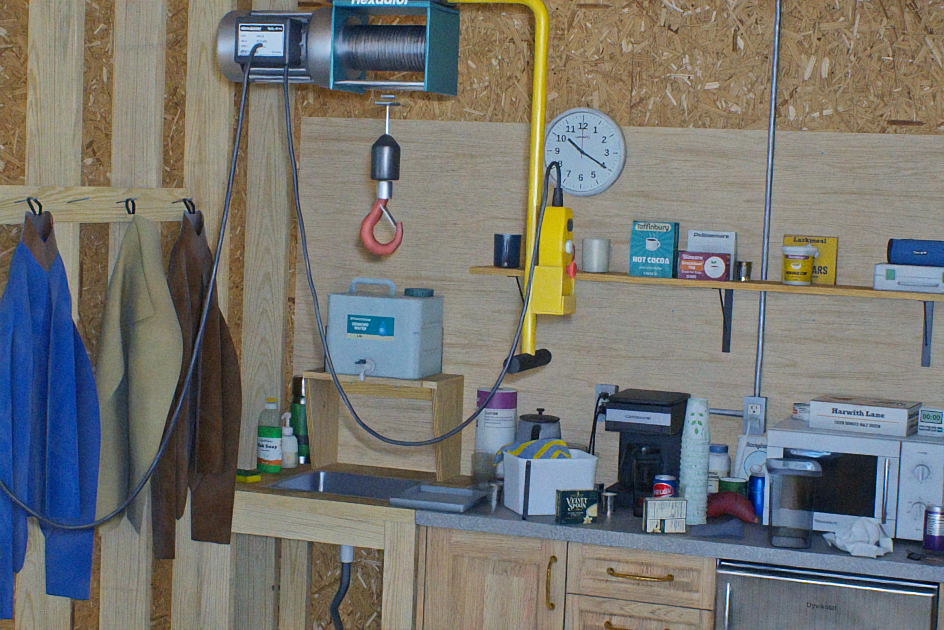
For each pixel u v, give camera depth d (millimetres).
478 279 5426
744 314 5157
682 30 5184
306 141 5593
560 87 5318
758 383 5125
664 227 5042
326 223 5586
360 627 5641
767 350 5140
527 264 2873
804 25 5065
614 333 5291
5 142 4416
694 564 4652
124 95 4852
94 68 4774
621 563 4727
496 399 5291
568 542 4779
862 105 5023
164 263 5192
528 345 2880
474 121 5416
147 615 4946
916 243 4857
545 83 2851
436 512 4846
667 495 4823
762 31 5106
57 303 4228
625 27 5241
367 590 5626
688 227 5198
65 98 4447
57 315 4232
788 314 5114
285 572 5637
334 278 5588
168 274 5218
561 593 4780
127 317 4607
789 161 5088
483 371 5438
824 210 5062
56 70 4451
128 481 4777
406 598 4930
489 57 5388
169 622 5359
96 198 4526
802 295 5097
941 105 4951
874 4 4996
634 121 5248
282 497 4999
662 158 5212
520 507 4854
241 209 5626
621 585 4722
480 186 5407
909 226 4986
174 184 5218
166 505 4790
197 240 4841
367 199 5534
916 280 4810
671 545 4628
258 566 5709
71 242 4467
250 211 5646
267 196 5623
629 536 4665
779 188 5102
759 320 5126
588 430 5336
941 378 4980
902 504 4653
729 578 4581
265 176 5621
